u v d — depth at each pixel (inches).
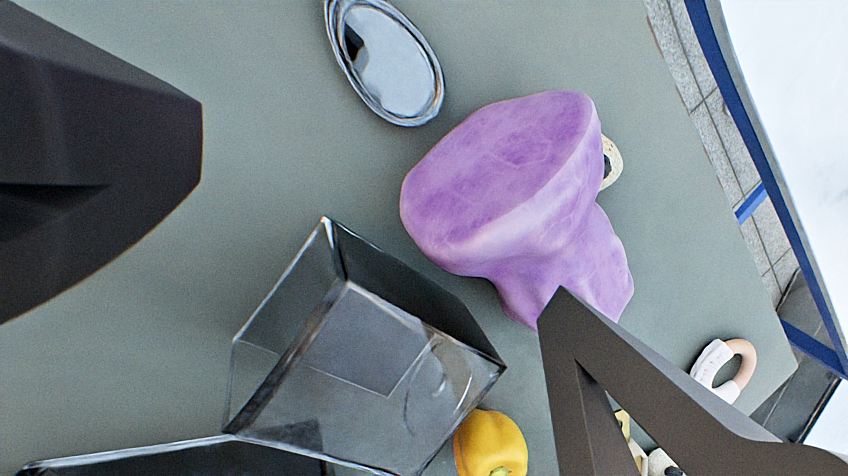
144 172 2.26
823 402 58.97
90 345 8.11
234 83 7.14
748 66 13.65
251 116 7.30
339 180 8.05
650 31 9.33
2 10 2.04
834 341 28.53
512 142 7.21
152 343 8.27
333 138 7.72
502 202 6.59
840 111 16.54
